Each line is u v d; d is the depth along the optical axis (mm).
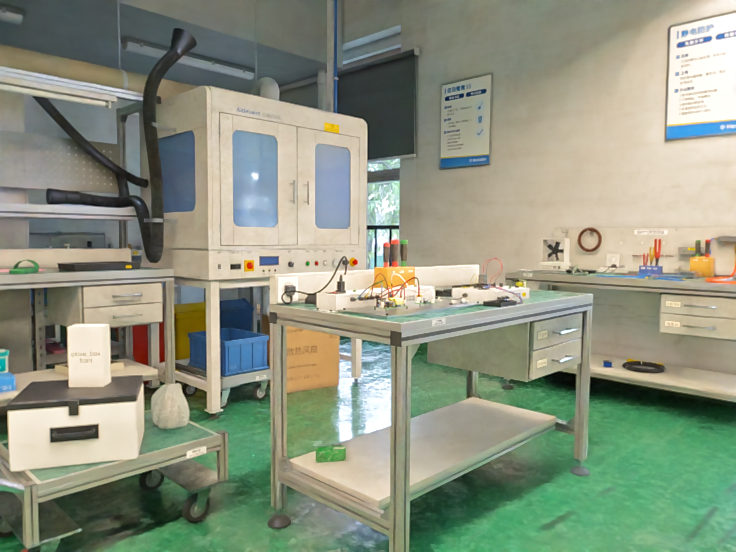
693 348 3500
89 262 3086
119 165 3405
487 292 2000
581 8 3897
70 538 1840
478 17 4467
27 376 2981
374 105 5262
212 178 2951
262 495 2156
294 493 2175
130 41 4723
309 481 1818
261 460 2495
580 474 2352
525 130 4226
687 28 3446
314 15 5274
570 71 3969
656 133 3597
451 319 1649
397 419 1520
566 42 3980
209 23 4523
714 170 3382
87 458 1686
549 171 4108
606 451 2629
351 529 1909
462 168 4630
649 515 2020
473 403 2616
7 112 3044
